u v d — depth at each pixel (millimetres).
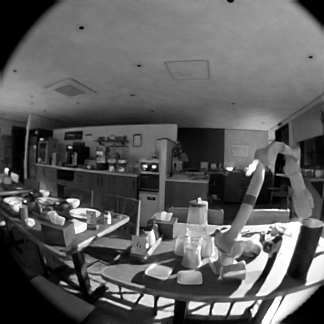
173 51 1584
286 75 1698
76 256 835
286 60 1389
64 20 867
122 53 1587
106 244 1179
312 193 2217
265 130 5126
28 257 1076
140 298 1059
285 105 2718
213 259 579
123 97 2988
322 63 1162
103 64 1778
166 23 1142
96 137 3434
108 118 4598
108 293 1041
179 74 2101
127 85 2464
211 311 789
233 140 5347
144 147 3310
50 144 3303
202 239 677
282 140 5689
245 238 819
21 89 1934
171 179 2549
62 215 928
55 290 416
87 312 395
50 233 560
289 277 394
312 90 1855
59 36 1060
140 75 2147
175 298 396
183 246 668
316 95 1962
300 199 625
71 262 1357
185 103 3284
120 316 785
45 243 529
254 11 852
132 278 465
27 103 2665
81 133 3629
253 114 3595
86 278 858
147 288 420
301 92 2033
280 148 650
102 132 3518
